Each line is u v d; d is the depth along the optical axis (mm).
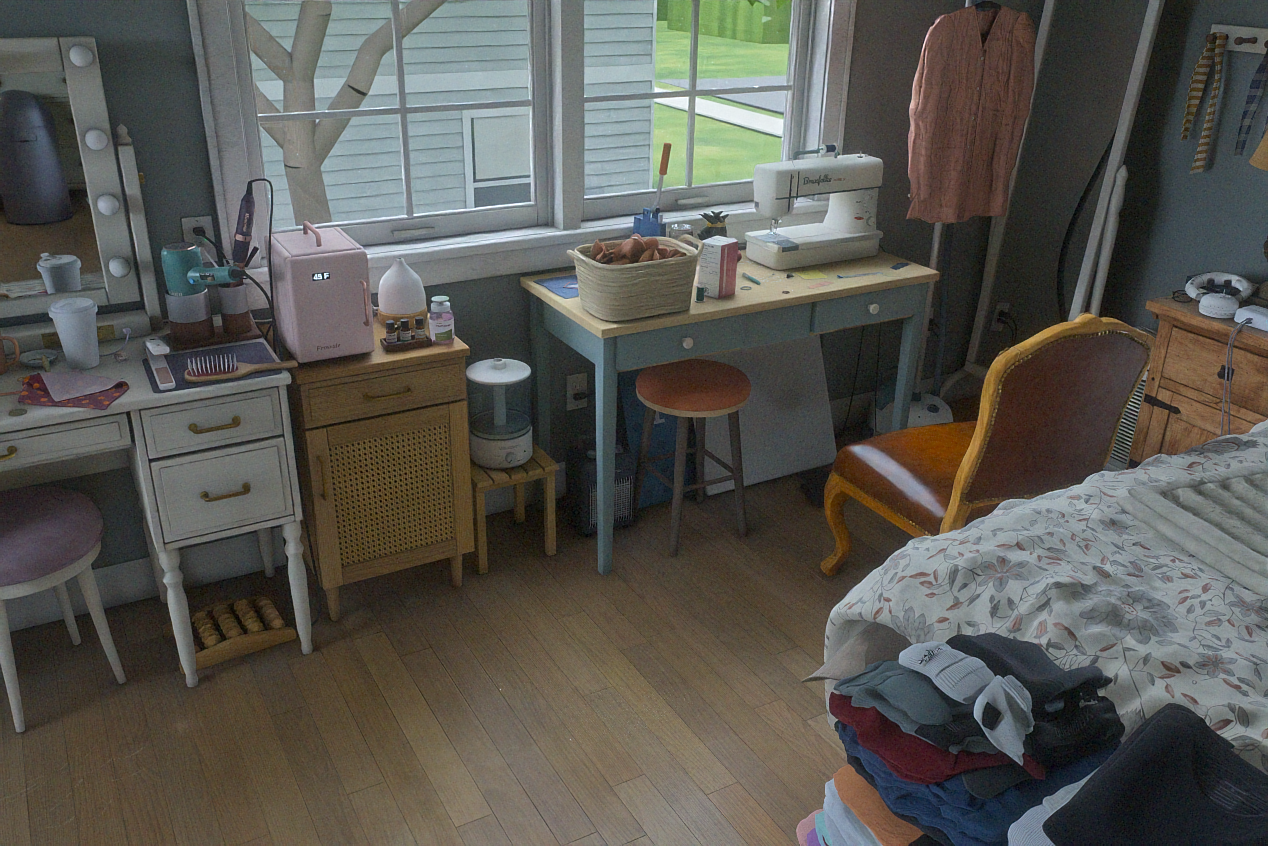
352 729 2480
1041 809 1233
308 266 2452
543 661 2724
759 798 2312
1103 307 3965
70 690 2582
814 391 3700
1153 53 3606
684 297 2855
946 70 3236
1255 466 2132
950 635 1831
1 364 2353
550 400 3367
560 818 2248
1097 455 2655
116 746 2412
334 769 2362
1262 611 1734
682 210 3425
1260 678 1585
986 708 1307
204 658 2660
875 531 3351
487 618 2887
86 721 2484
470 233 3124
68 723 2477
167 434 2331
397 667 2689
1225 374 3060
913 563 1946
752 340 3042
